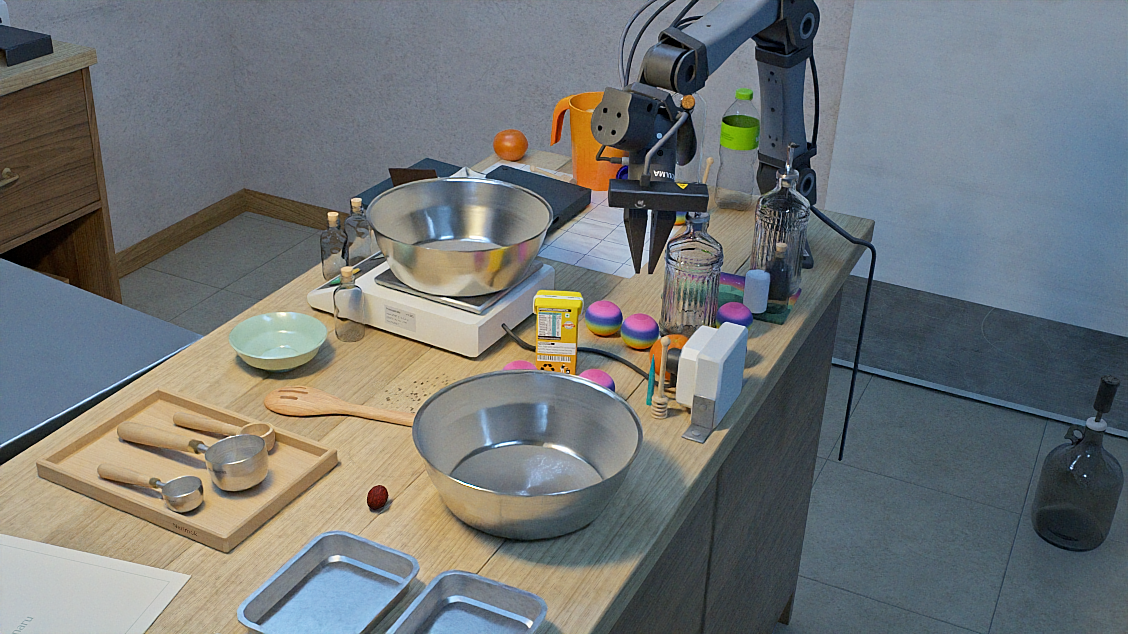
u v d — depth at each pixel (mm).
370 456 1471
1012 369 3213
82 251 3087
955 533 2805
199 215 3983
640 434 1383
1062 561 2732
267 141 4039
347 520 1363
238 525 1313
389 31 3669
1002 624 2546
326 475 1434
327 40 3777
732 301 1846
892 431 3163
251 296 3664
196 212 3974
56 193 2855
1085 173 2940
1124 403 3123
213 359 1651
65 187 2875
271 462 1444
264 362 1587
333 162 3957
